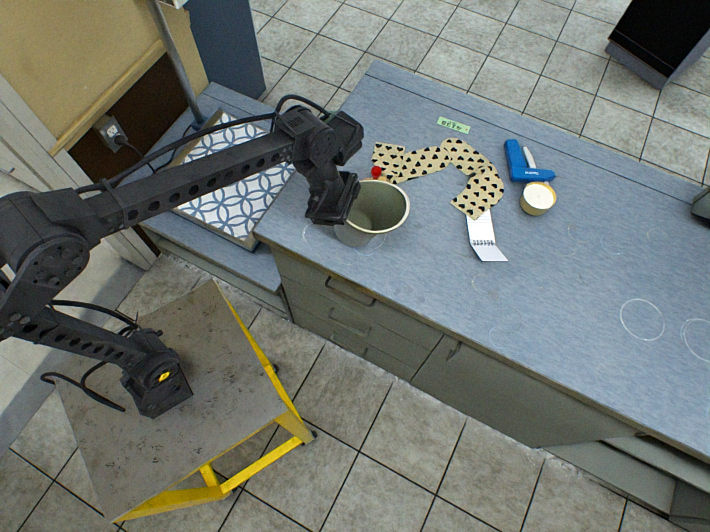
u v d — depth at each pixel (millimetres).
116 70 1446
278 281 1515
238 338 966
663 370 978
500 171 1197
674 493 1585
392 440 1773
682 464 1283
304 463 1736
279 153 645
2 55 1114
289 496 1688
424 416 1811
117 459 864
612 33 2546
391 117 1273
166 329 973
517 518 1659
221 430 888
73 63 1300
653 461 1286
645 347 999
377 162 1193
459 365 1276
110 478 850
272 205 1149
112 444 875
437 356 1306
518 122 1268
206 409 904
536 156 1219
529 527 1647
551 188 1125
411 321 1172
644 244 1108
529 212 1131
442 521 1655
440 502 1682
